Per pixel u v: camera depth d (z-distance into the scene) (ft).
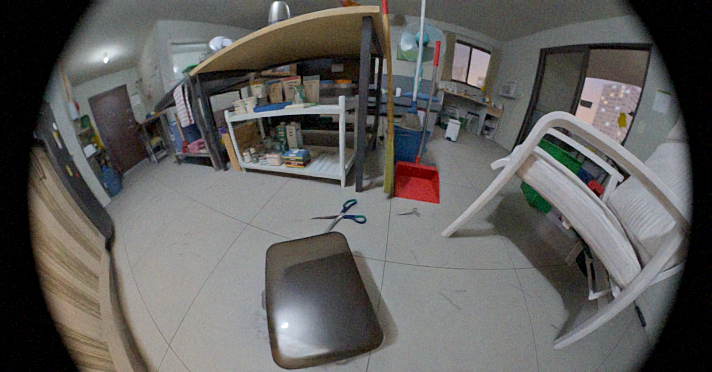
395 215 2.165
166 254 1.102
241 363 0.576
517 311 0.890
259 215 2.004
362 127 1.876
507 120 6.659
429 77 8.512
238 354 0.631
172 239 1.324
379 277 1.435
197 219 1.753
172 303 0.689
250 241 1.633
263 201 2.254
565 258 1.183
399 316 1.107
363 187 2.678
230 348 0.645
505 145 7.082
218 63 1.513
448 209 2.301
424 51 2.850
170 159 4.223
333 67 3.271
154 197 1.987
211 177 2.812
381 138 4.493
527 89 4.352
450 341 0.856
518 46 3.717
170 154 4.942
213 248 1.432
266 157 2.784
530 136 0.696
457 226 1.634
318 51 2.361
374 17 1.003
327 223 1.992
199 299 0.886
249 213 2.014
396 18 6.154
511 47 4.312
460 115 9.586
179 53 3.847
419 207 2.319
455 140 5.828
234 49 1.243
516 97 5.388
